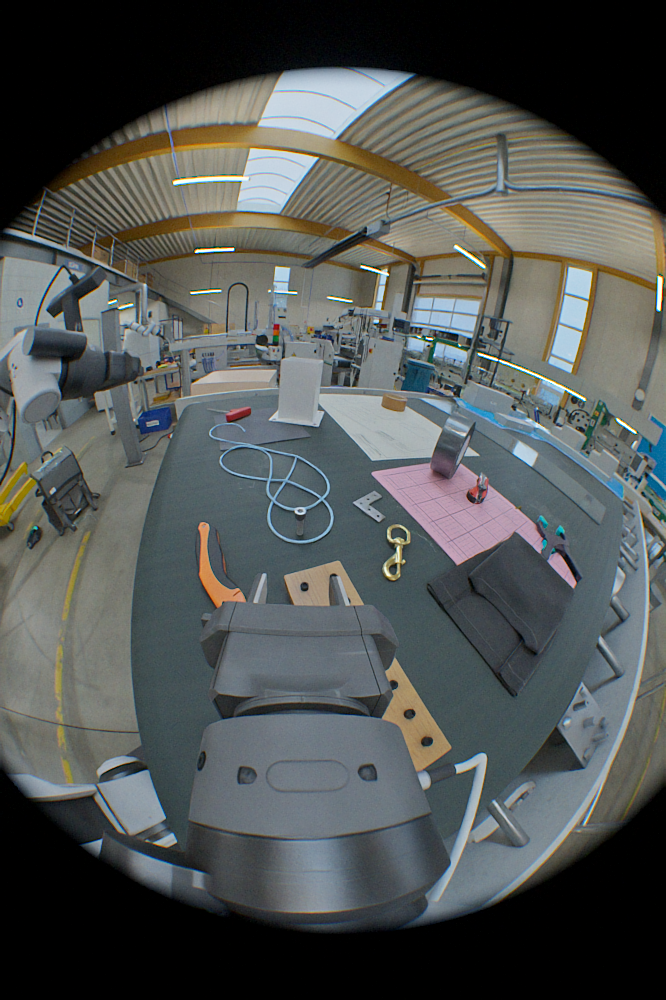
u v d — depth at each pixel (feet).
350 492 1.470
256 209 13.850
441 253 21.240
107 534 3.814
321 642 0.363
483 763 0.183
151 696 0.458
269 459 1.660
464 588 0.964
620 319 7.094
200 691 0.531
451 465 1.526
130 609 2.820
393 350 8.830
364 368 9.479
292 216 16.639
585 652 0.652
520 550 1.124
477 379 16.886
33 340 0.214
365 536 1.196
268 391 3.279
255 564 0.976
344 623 0.405
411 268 26.682
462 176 4.957
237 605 0.410
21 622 1.395
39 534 2.945
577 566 1.063
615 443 7.947
